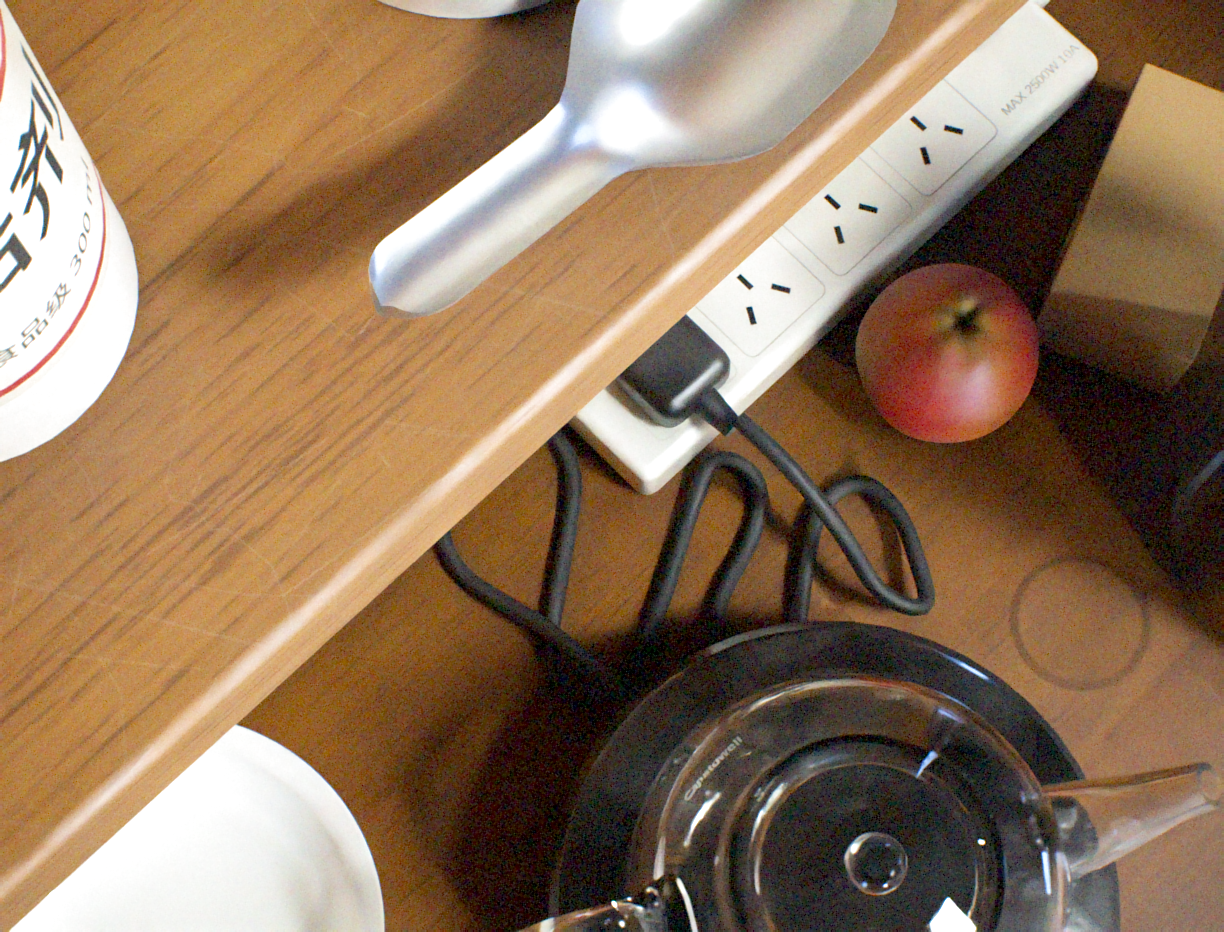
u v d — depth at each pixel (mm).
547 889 816
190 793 849
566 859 799
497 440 377
